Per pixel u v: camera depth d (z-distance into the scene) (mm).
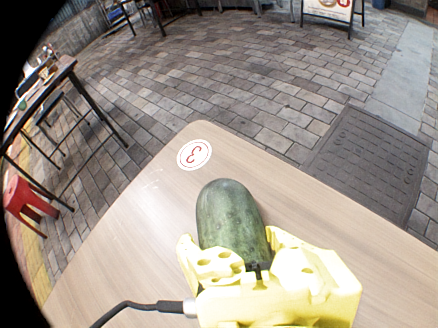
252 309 69
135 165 1303
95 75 2462
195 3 2587
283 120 1290
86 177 1343
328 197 204
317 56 1635
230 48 1912
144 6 2635
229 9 2744
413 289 142
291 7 1934
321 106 1313
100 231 221
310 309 72
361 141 1131
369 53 1603
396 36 1787
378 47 1657
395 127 1145
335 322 75
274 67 1610
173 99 1604
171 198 230
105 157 1408
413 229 837
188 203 224
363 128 1180
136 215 225
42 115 1221
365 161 1067
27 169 1685
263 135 1252
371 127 1175
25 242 1125
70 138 1700
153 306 90
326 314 74
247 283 67
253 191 220
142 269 191
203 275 79
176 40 2342
